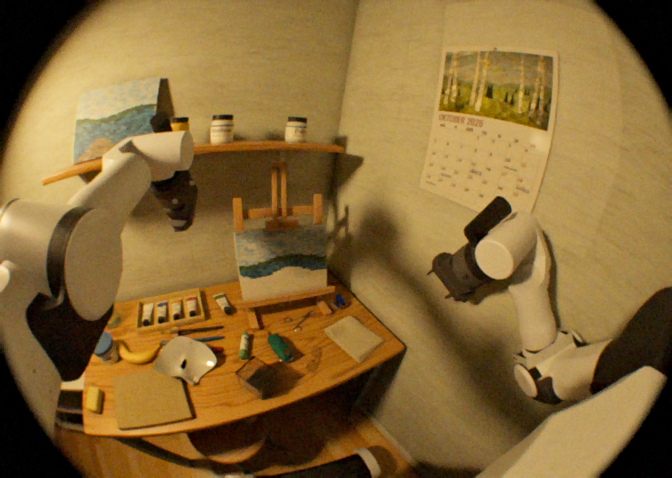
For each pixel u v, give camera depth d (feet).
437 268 1.469
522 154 1.094
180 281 2.504
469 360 1.652
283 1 1.451
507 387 1.296
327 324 2.494
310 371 1.891
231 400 1.452
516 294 0.901
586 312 0.815
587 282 0.823
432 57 1.411
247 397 1.520
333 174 3.047
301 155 2.677
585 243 0.832
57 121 0.738
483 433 1.419
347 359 2.079
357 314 2.700
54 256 0.173
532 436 0.184
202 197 2.248
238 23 1.415
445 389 1.888
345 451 2.633
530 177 1.087
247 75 1.835
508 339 1.338
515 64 0.883
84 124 0.973
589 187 0.758
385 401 2.832
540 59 0.714
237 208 2.071
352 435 2.939
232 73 1.739
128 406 0.956
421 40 1.418
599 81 0.434
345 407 3.366
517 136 1.086
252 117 2.126
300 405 3.409
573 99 0.665
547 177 0.995
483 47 1.009
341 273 3.291
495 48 0.935
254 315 2.352
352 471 1.856
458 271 1.216
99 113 1.047
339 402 3.572
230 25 1.389
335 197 3.099
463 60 1.192
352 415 3.328
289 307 2.658
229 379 1.637
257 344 2.079
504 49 0.888
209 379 1.575
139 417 0.926
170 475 1.365
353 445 2.752
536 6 0.460
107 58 0.811
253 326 2.206
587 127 0.657
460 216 1.632
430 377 2.066
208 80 1.647
